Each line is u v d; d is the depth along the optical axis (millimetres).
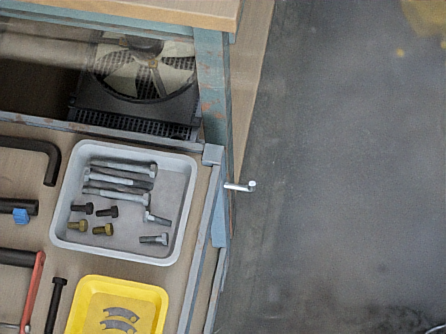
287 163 1881
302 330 1729
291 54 1993
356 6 2044
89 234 1185
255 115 1930
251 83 1770
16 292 1157
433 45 1995
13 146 1234
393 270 1776
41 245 1183
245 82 1772
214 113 1262
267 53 1996
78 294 1127
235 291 1765
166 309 1117
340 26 2022
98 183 1216
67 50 1813
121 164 1212
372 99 1941
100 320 1135
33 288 1135
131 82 1703
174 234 1180
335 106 1935
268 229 1819
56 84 1780
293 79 1966
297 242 1806
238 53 1801
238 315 1745
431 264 1780
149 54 1673
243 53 1800
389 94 1945
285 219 1827
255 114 1931
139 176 1219
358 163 1877
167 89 1703
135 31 1162
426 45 1996
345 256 1791
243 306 1752
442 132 1903
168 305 1145
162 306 1118
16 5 1165
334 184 1858
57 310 1138
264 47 1806
